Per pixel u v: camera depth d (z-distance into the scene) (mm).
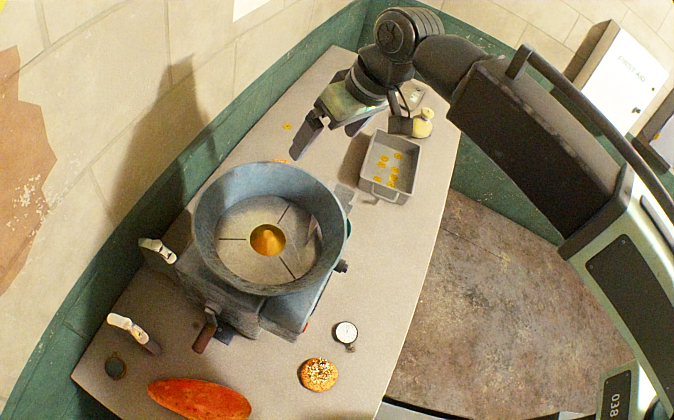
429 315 1739
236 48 694
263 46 810
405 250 873
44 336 430
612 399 324
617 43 1018
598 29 1130
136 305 659
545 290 1967
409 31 342
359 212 910
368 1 1551
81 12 287
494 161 329
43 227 378
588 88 1251
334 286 783
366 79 421
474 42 1522
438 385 1528
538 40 1348
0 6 173
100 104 404
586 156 257
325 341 708
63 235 428
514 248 2107
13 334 348
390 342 731
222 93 742
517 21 1334
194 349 590
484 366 1618
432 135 1150
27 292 371
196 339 605
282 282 548
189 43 533
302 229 609
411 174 994
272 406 609
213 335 661
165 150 631
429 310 1755
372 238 874
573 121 288
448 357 1621
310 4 933
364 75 419
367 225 893
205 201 543
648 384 289
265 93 980
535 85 307
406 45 353
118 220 568
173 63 522
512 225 2217
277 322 523
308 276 524
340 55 1322
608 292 256
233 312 578
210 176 882
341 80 480
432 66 338
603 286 259
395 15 345
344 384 662
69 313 494
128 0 348
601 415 328
